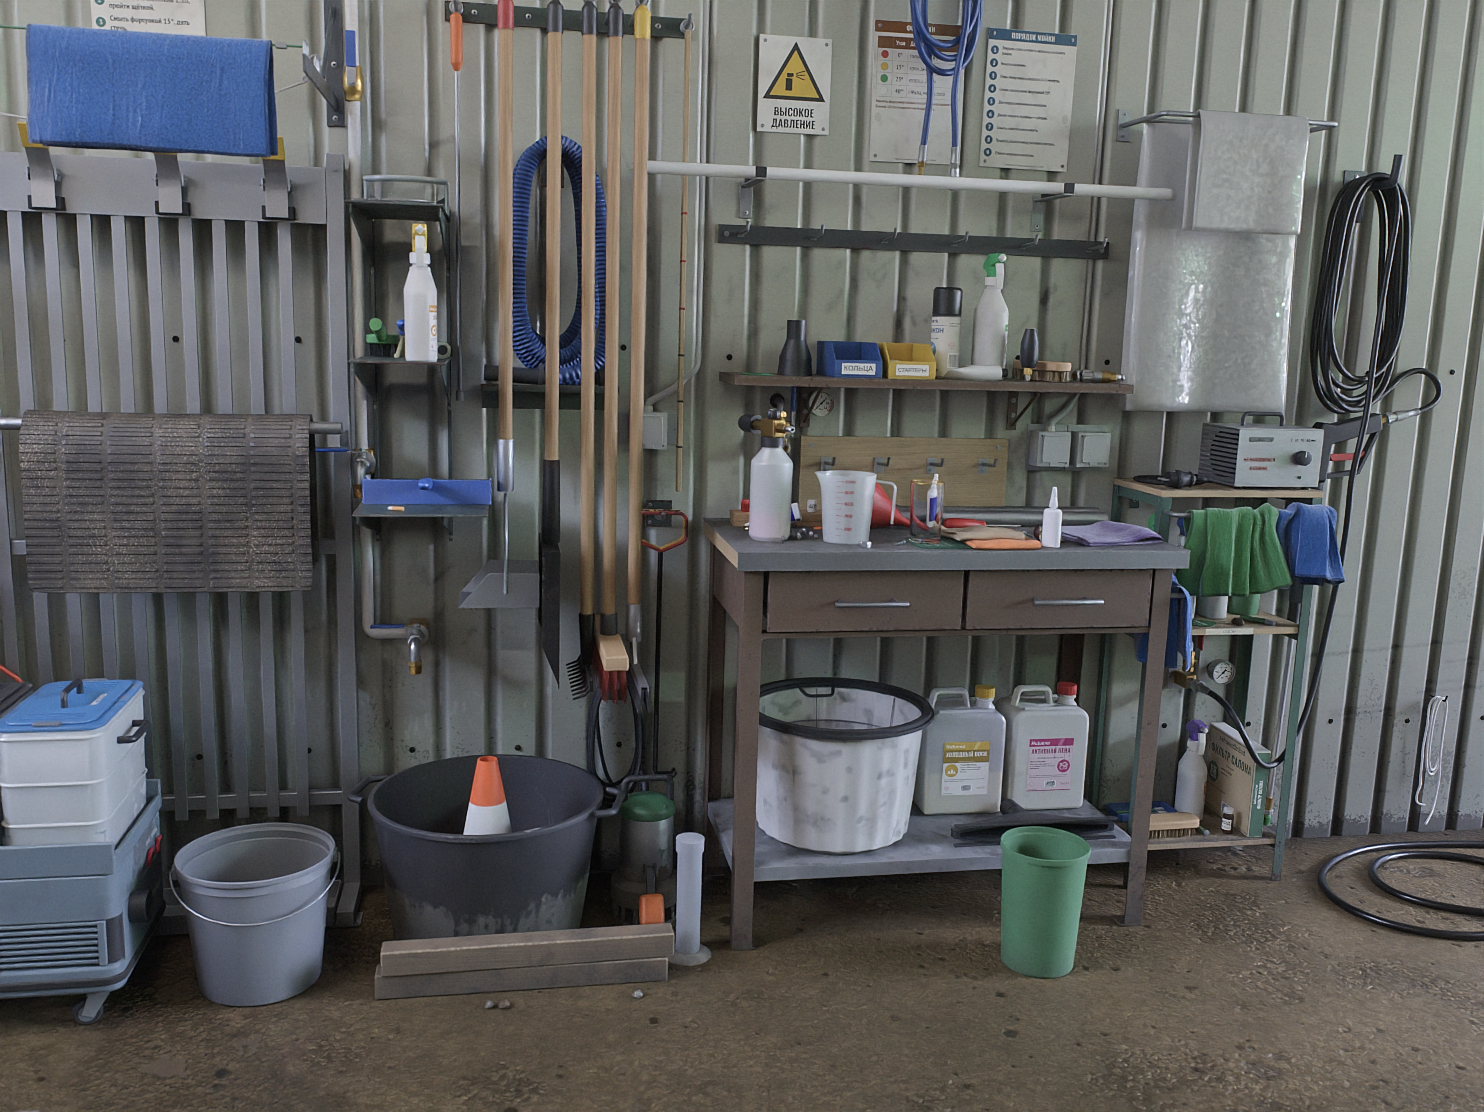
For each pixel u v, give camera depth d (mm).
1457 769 3453
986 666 3133
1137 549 2674
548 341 2558
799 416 2930
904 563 2569
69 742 2222
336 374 2663
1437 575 3322
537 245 2764
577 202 2715
